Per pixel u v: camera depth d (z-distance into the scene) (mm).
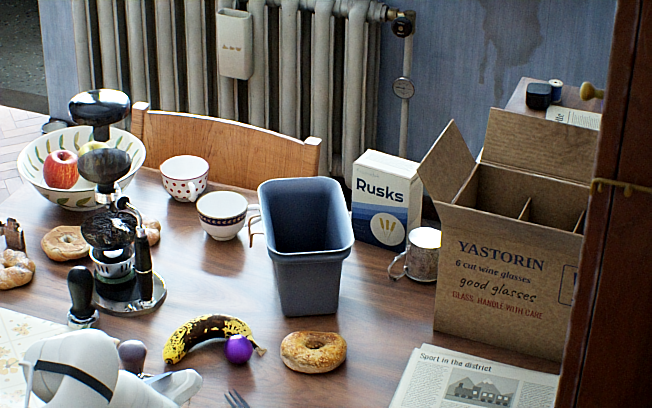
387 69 3272
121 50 3438
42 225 2057
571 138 1806
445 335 1821
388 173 1935
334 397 1698
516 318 1757
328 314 1861
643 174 902
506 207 1877
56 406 1170
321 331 1825
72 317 1816
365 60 3097
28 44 4447
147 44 3327
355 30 3043
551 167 1824
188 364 1753
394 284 1931
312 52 3143
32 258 1973
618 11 843
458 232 1721
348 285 1927
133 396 1267
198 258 1983
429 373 1713
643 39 846
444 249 1746
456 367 1725
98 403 1202
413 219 1984
